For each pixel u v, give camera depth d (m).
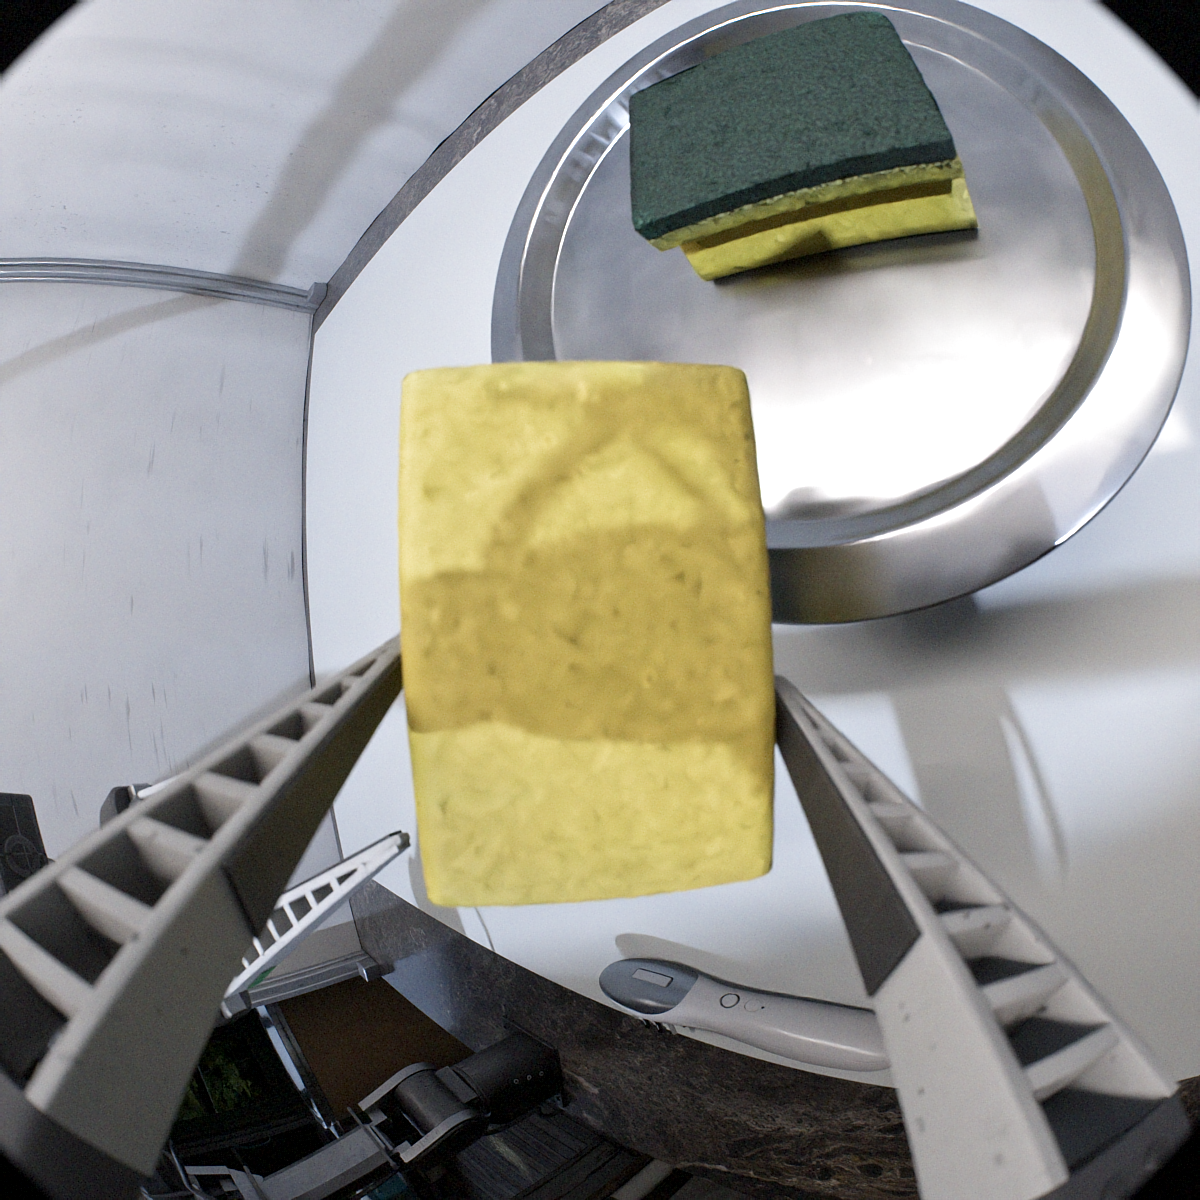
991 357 0.110
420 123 0.468
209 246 0.564
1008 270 0.100
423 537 0.089
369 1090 0.945
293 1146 2.688
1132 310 0.069
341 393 0.662
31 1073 0.762
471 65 0.388
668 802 0.091
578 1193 1.133
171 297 0.596
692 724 0.092
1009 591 0.189
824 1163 0.220
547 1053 0.409
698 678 0.092
